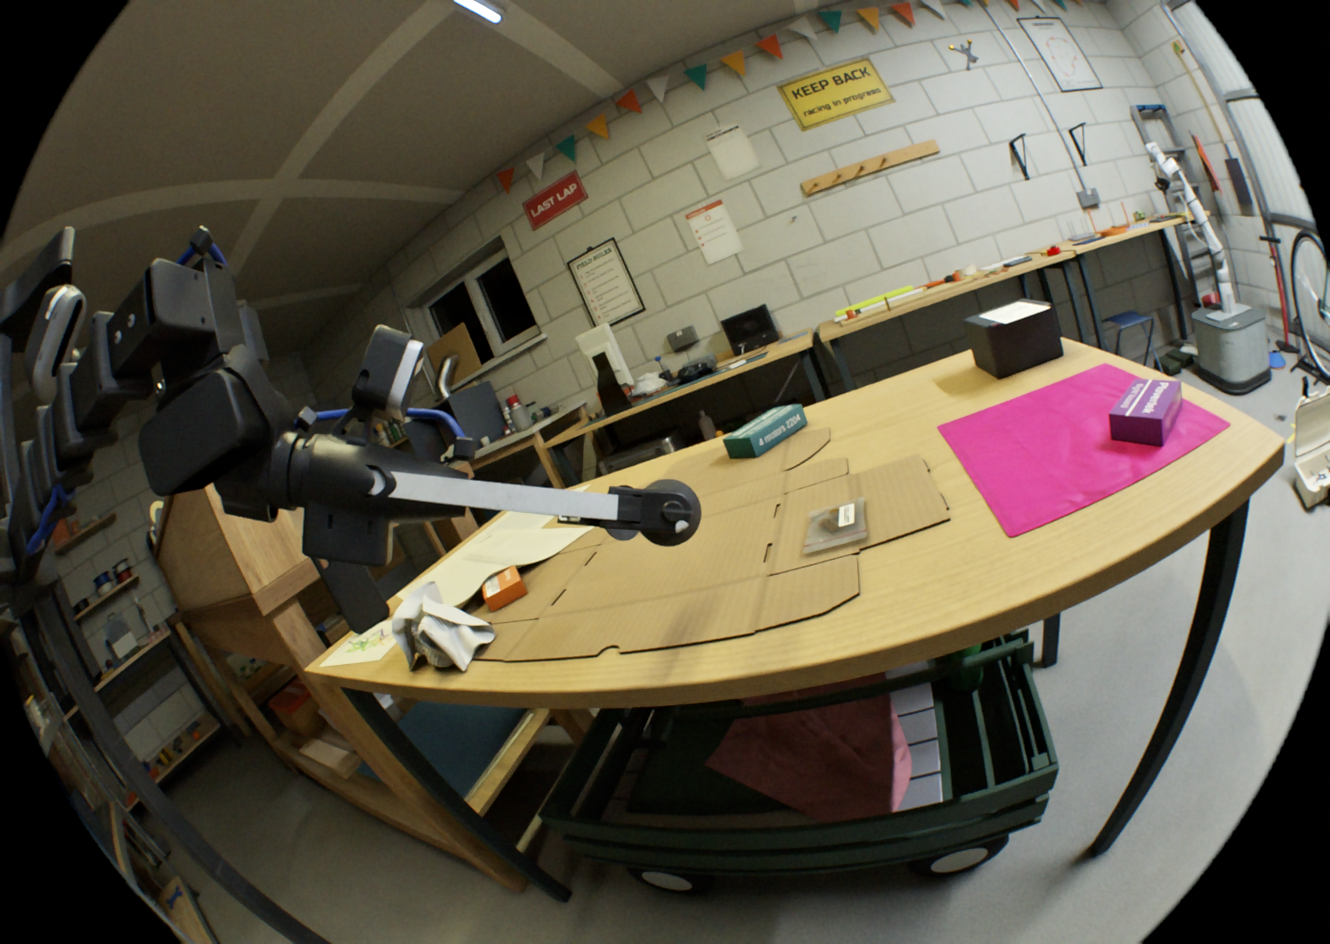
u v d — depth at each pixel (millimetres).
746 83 2032
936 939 343
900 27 1635
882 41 1709
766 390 2545
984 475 354
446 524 1082
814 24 1786
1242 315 763
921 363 2240
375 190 2033
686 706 915
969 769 532
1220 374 947
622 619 407
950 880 454
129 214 734
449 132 1902
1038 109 1525
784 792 634
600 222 2518
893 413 615
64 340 163
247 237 1590
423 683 418
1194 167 1042
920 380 698
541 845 907
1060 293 1845
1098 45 1092
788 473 577
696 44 1933
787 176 2153
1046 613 206
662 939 562
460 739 1145
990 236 1907
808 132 2039
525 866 683
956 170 1854
